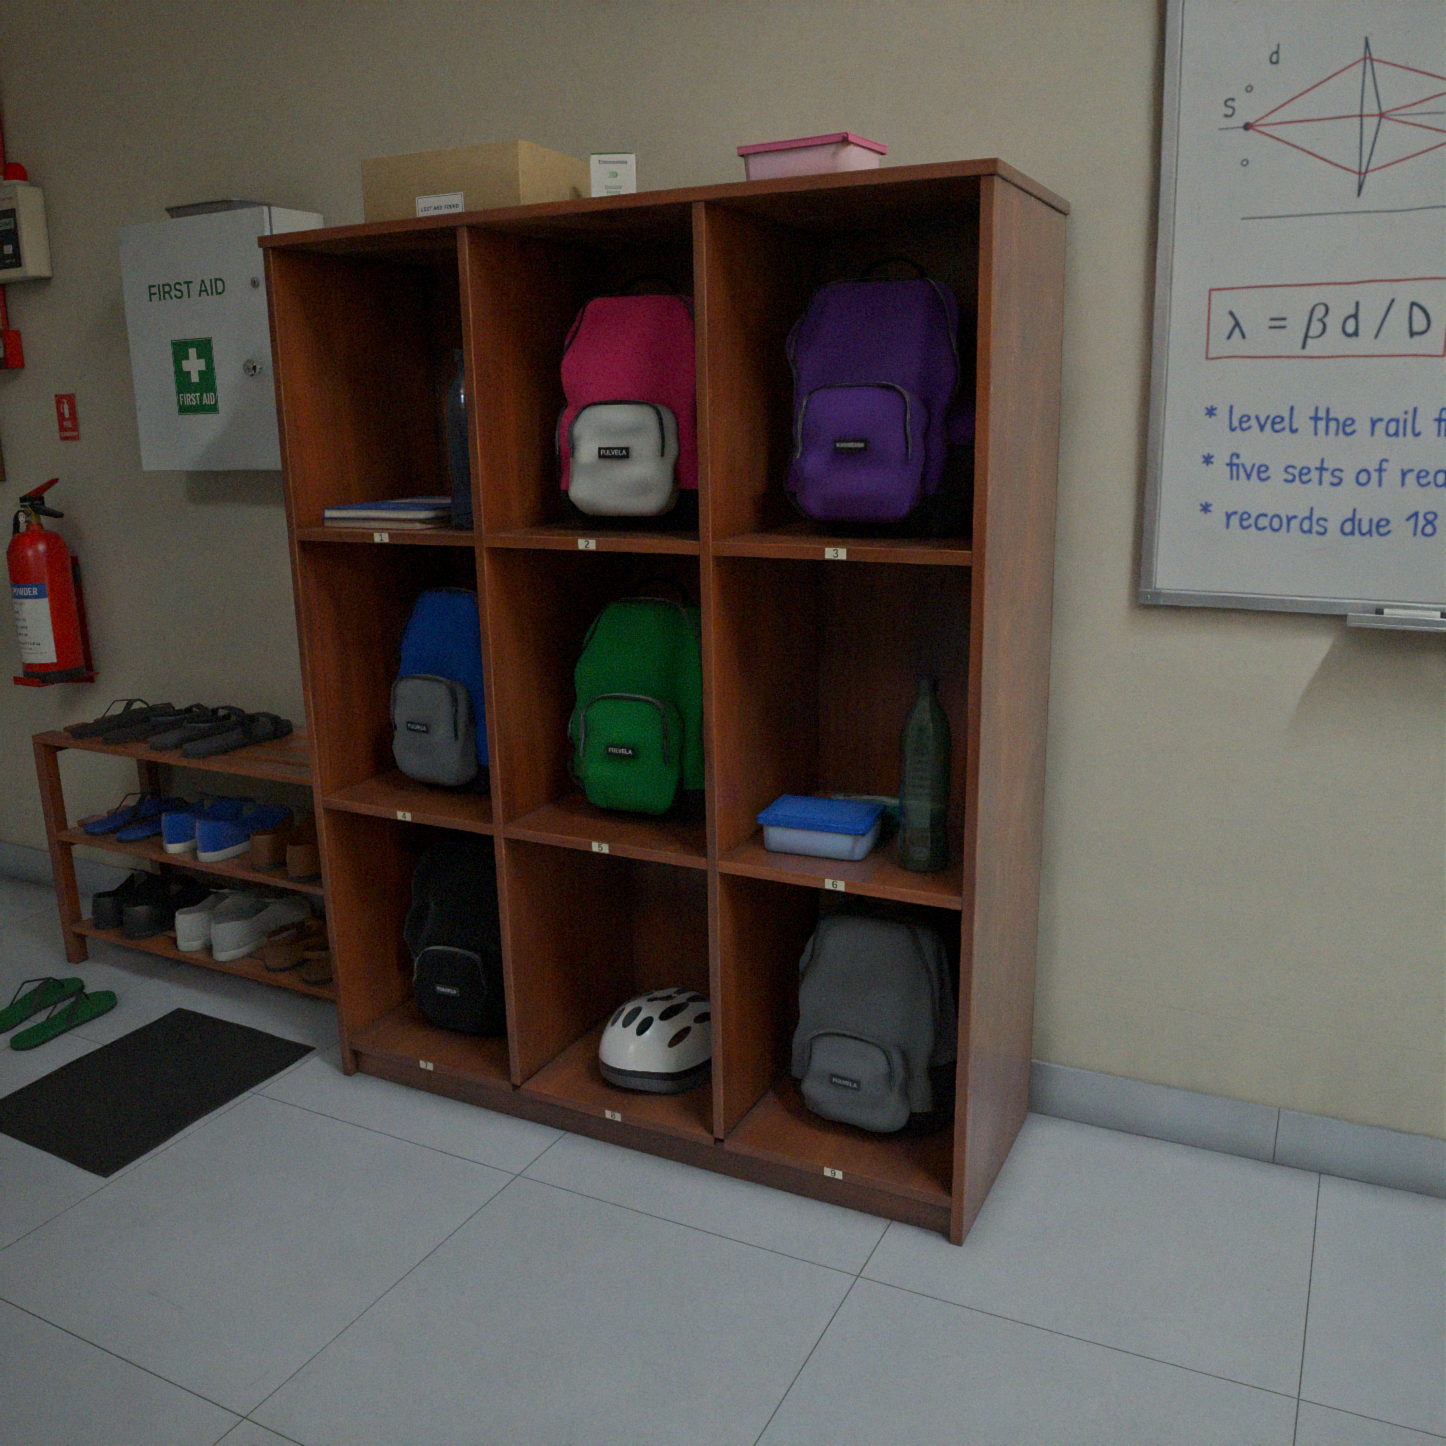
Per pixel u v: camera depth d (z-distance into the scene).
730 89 2.089
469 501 2.228
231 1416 1.583
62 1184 2.077
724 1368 1.663
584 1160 2.140
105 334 2.867
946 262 1.970
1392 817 1.889
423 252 2.192
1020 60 1.880
